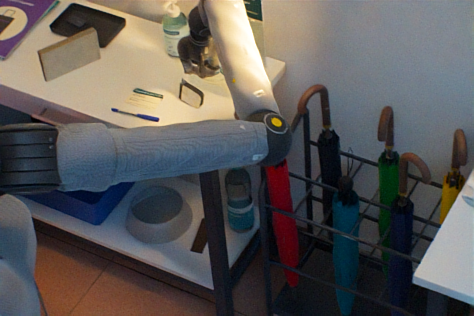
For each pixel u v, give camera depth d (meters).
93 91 3.426
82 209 3.865
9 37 3.587
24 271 2.397
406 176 3.081
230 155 2.567
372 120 3.480
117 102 3.388
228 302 3.734
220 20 2.825
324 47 3.381
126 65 3.495
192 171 2.541
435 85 3.266
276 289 3.909
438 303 2.907
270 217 3.869
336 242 3.456
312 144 3.604
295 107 3.608
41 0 3.702
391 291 3.453
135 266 4.013
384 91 3.378
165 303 3.897
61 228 3.929
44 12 3.660
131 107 3.370
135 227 3.838
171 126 2.512
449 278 2.819
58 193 3.868
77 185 2.379
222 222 3.492
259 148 2.607
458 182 3.228
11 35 3.593
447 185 3.227
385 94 3.384
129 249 3.828
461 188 3.221
